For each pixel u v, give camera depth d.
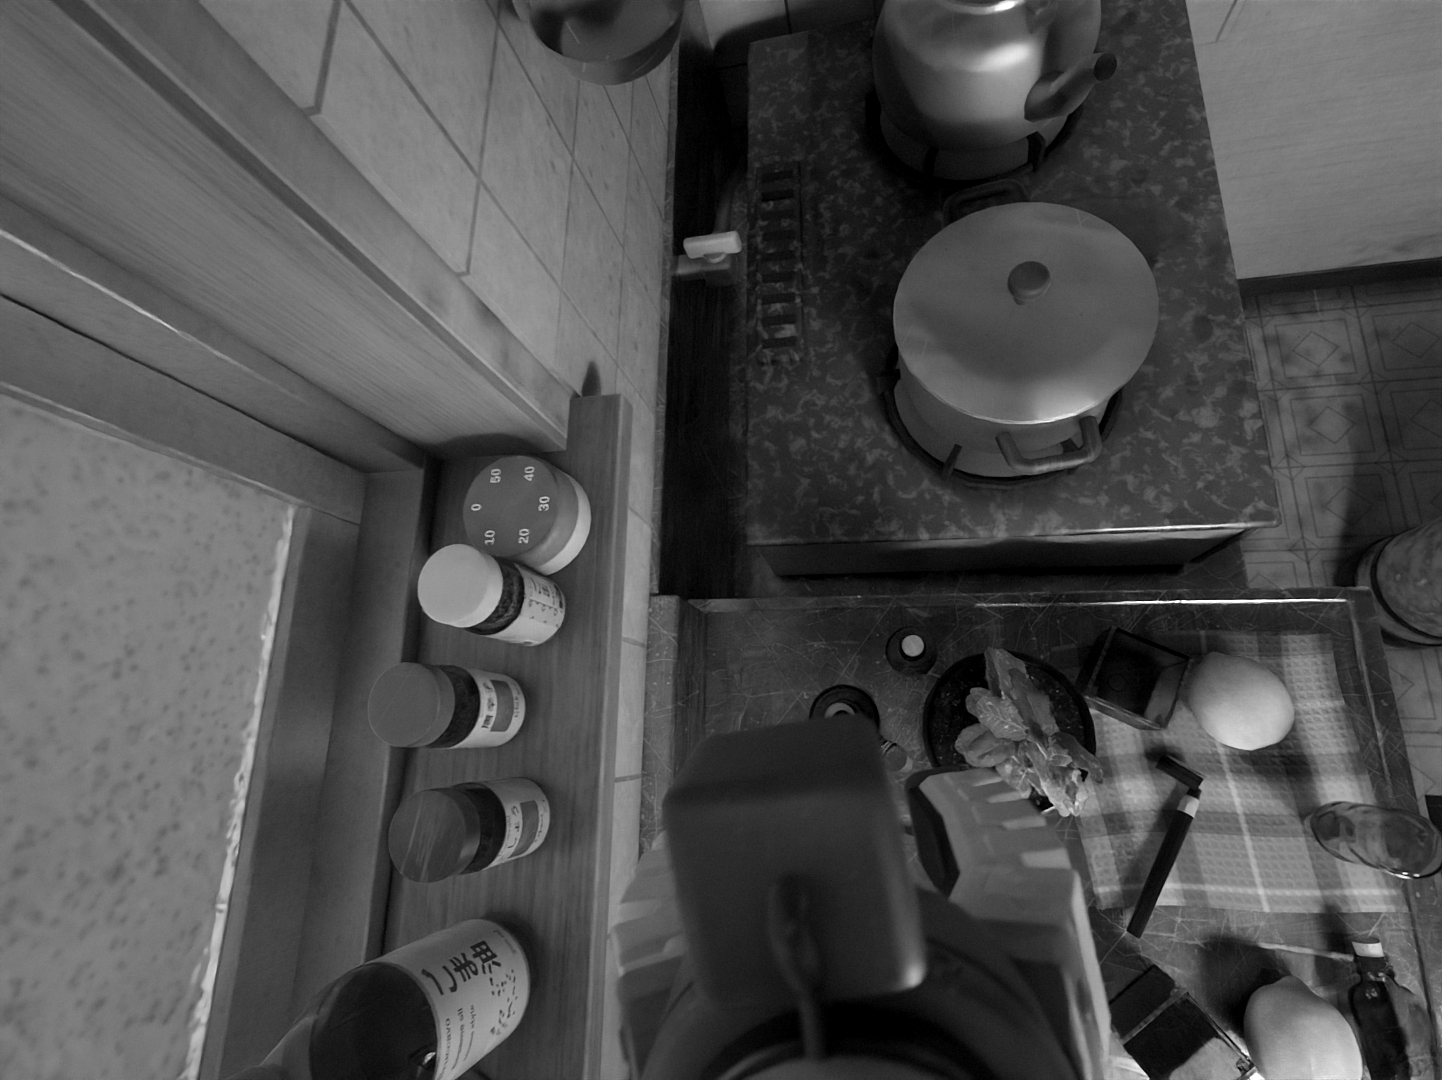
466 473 0.488
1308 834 0.535
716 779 0.074
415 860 0.329
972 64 0.612
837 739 0.080
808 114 0.797
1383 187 1.128
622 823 0.527
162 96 0.210
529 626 0.403
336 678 0.452
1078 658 0.601
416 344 0.344
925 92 0.647
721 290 0.913
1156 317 0.524
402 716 0.349
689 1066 0.078
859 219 0.749
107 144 0.227
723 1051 0.077
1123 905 0.550
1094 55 0.557
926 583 0.819
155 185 0.244
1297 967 0.518
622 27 0.392
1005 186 0.593
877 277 0.727
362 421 0.425
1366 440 1.295
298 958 0.417
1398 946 0.508
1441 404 1.281
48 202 0.254
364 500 0.486
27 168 0.238
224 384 0.362
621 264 0.574
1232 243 1.263
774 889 0.067
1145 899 0.537
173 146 0.227
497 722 0.396
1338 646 0.560
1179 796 0.560
